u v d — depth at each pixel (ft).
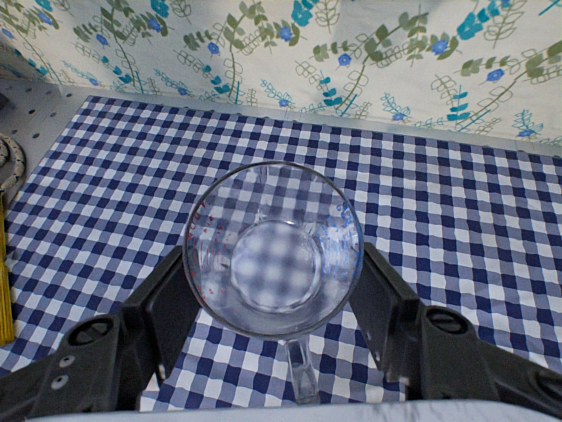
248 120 1.343
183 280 0.292
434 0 0.796
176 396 0.819
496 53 0.892
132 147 1.301
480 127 1.191
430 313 0.217
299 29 0.970
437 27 0.862
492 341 0.843
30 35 1.265
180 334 0.280
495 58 0.908
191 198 1.148
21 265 1.045
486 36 0.853
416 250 0.993
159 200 1.152
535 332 0.847
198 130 1.330
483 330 0.858
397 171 1.157
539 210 1.040
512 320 0.867
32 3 1.100
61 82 1.549
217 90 1.342
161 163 1.245
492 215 1.040
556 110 1.029
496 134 1.205
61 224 1.123
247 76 1.221
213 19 1.005
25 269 1.037
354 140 1.249
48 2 1.081
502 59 0.905
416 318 0.229
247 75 1.215
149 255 1.038
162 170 1.226
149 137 1.326
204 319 0.920
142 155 1.274
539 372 0.167
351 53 1.011
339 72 1.098
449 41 0.893
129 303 0.212
